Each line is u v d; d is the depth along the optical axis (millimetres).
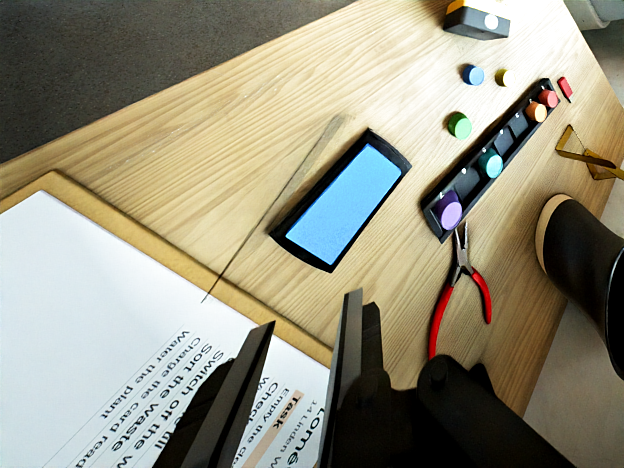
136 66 581
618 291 260
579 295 233
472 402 52
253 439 151
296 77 206
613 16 689
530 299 276
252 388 62
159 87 593
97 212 141
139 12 602
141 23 600
